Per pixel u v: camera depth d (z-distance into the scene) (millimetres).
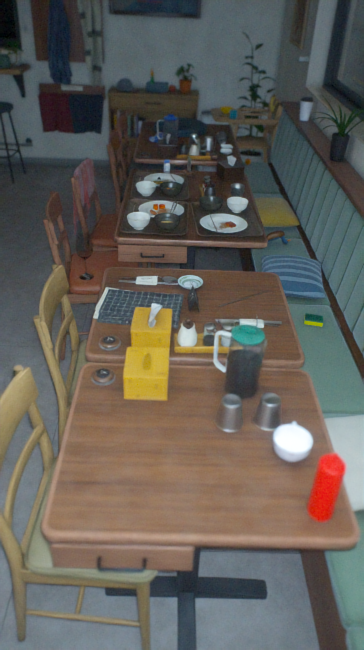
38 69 5001
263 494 1245
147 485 1254
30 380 1520
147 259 2437
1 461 1340
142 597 1429
